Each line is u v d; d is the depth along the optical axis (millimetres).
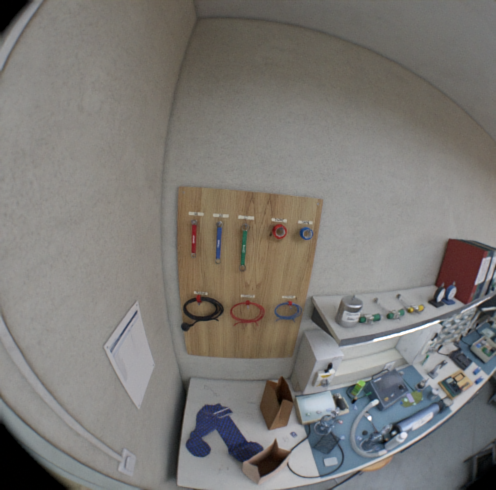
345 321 629
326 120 698
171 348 793
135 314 473
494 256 671
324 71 649
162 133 593
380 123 724
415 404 640
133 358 415
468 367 745
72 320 218
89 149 257
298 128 694
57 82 122
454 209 884
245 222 731
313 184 748
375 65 657
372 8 358
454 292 742
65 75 130
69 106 170
